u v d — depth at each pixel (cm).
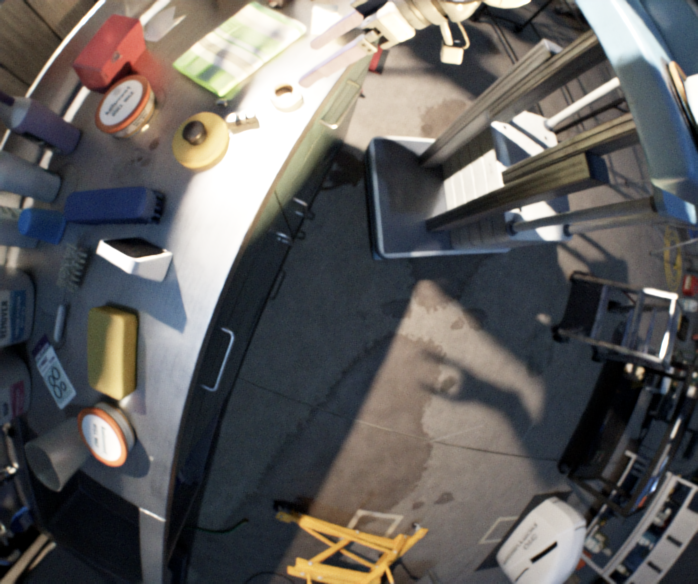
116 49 24.0
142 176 37.0
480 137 87.4
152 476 39.2
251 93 40.1
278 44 38.5
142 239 37.2
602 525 194.0
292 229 102.3
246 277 61.9
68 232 33.5
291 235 107.7
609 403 164.3
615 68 13.8
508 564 158.2
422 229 119.3
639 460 189.2
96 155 33.8
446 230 115.8
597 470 178.3
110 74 27.4
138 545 52.7
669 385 203.0
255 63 38.3
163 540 39.3
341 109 69.7
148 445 39.1
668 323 99.9
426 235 119.8
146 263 31.7
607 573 128.9
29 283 29.8
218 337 56.4
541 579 121.2
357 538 129.2
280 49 39.3
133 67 33.1
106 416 32.8
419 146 117.1
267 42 38.0
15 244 24.5
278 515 124.6
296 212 88.8
